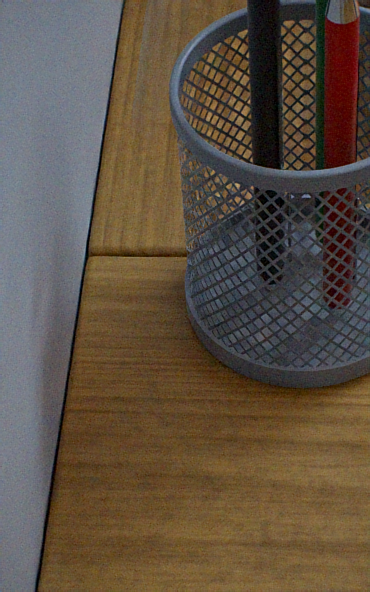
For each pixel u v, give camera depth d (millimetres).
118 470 534
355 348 558
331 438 538
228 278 526
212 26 525
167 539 516
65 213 558
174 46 672
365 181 487
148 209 611
